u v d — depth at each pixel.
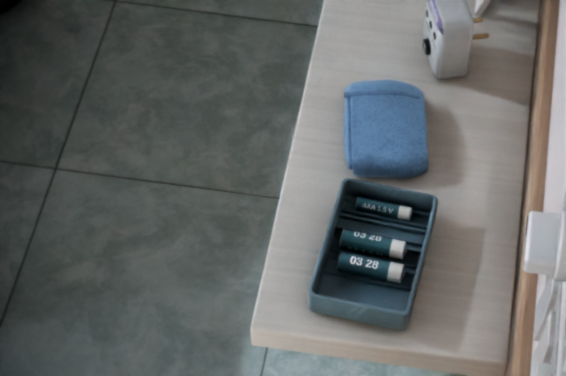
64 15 2.634
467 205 1.149
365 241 1.101
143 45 2.594
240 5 2.667
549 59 1.197
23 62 2.558
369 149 1.158
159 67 2.562
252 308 2.250
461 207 1.148
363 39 1.260
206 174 2.414
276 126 2.485
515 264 1.115
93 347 2.195
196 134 2.468
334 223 1.115
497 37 1.267
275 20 2.646
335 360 2.196
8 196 2.370
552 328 0.740
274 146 2.457
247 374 2.175
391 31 1.267
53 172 2.405
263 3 2.672
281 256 1.111
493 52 1.256
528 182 1.126
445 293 1.095
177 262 2.299
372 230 1.126
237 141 2.461
